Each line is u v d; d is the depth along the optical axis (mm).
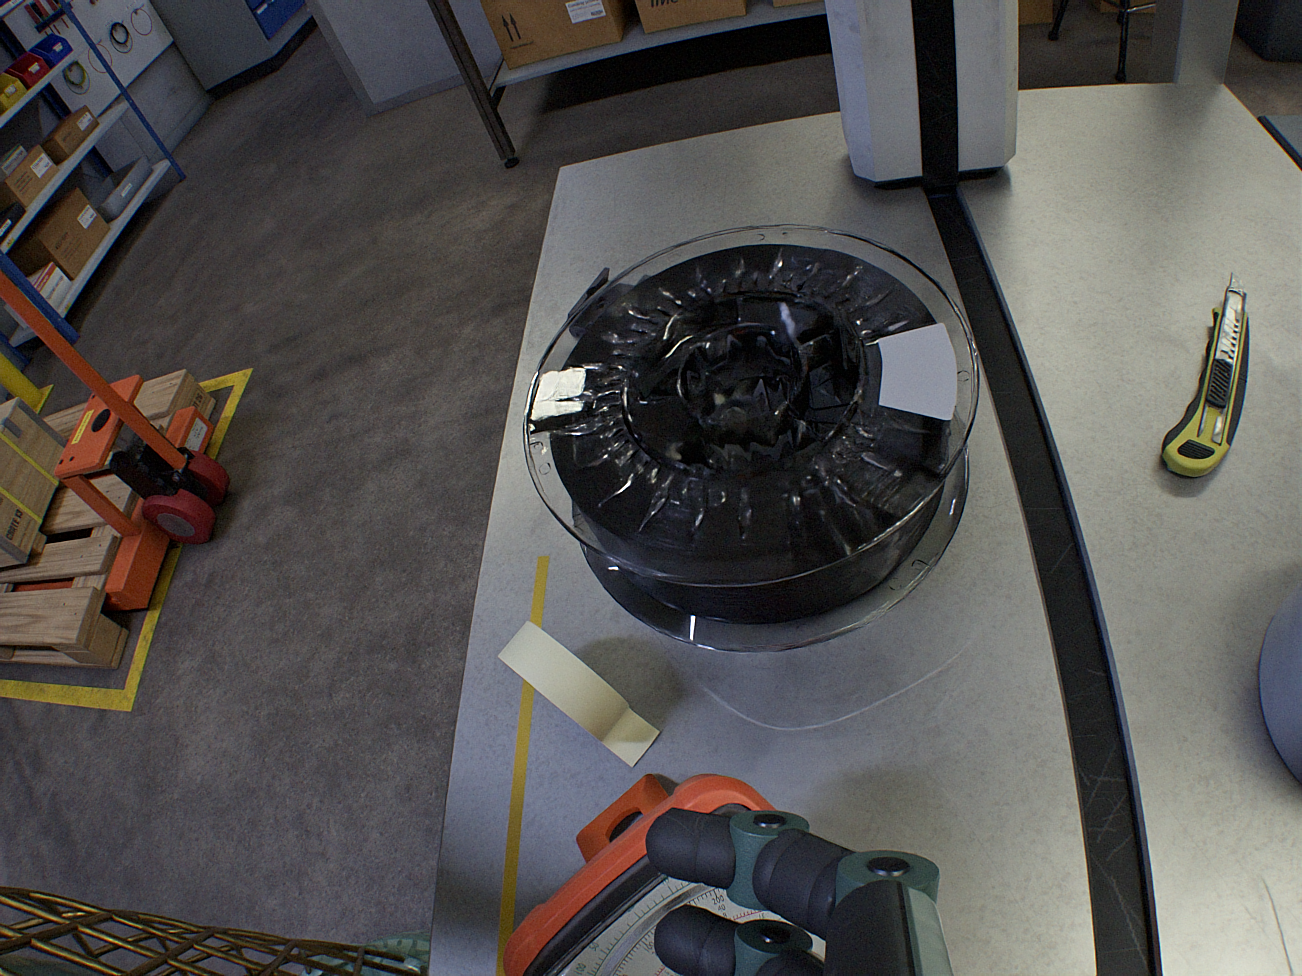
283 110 3240
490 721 336
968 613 307
